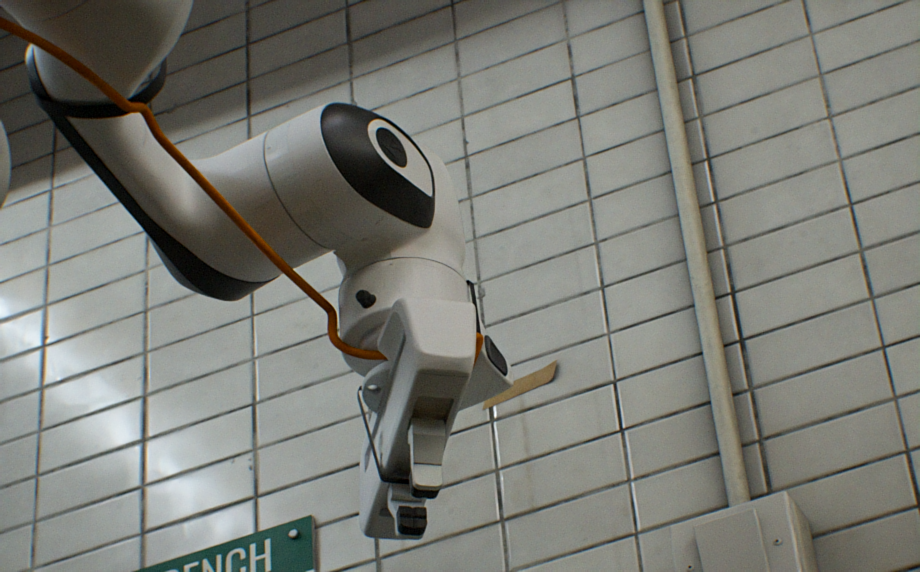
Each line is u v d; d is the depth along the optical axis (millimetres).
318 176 1767
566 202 2163
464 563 1976
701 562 1822
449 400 1712
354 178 1766
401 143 1812
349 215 1779
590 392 2027
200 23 2518
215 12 2519
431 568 1987
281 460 2122
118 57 1650
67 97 1693
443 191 1870
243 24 2489
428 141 2280
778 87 2141
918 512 1833
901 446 1873
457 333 1694
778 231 2046
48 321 2347
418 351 1677
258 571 2052
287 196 1777
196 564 2084
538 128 2231
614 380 2024
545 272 2125
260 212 1785
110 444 2217
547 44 2291
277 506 2093
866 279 1980
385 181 1777
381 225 1799
